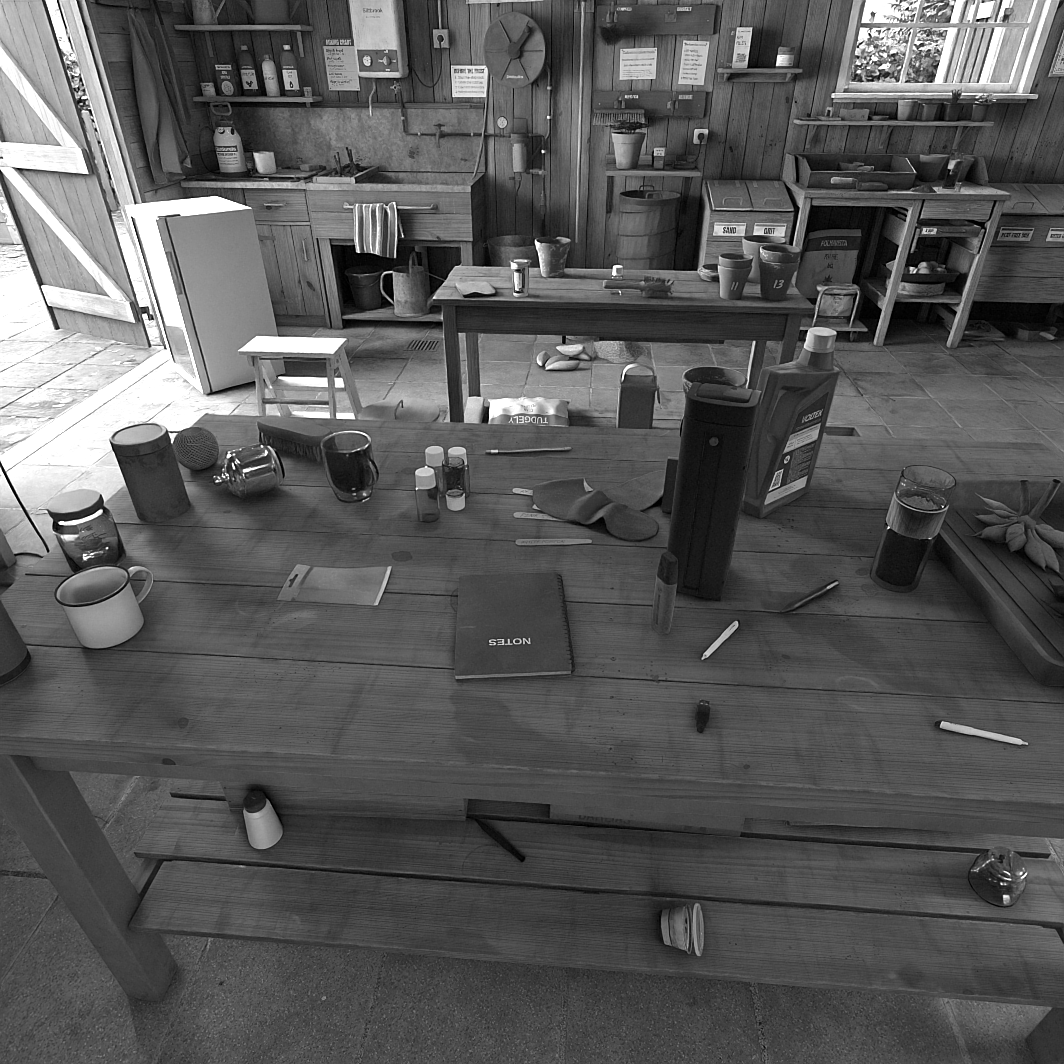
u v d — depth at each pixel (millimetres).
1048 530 1147
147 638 973
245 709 867
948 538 1090
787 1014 1310
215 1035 1280
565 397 3702
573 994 1337
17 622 1000
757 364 2807
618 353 4162
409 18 4122
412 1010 1314
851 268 4463
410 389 3788
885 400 3679
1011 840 1338
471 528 1202
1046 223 4008
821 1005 1322
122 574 976
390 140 4463
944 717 858
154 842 1331
